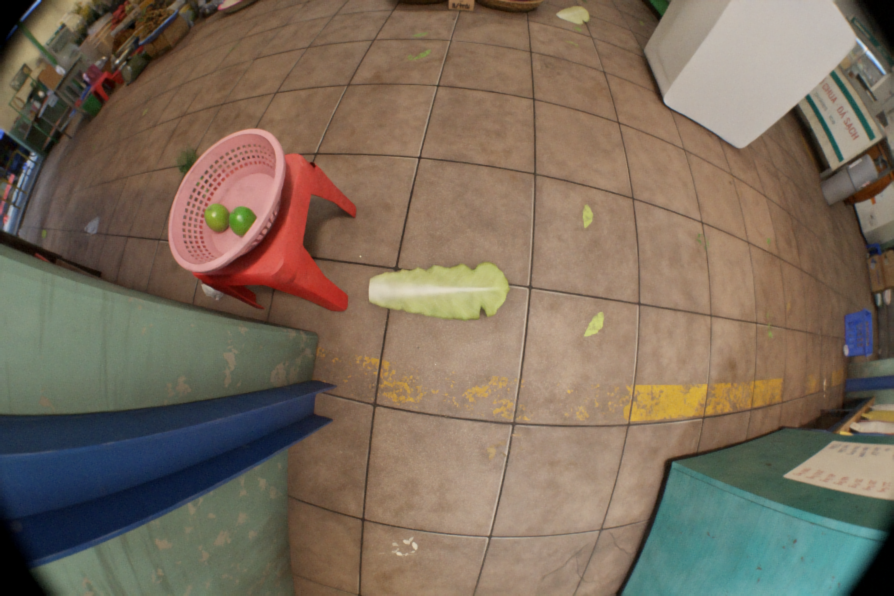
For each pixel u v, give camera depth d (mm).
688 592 219
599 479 531
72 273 125
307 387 488
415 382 584
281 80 785
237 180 403
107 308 124
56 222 721
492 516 518
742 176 729
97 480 72
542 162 695
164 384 191
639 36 907
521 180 682
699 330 604
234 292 465
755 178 734
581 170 693
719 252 653
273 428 398
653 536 432
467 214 661
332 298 544
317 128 722
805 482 152
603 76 793
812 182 797
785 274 643
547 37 838
